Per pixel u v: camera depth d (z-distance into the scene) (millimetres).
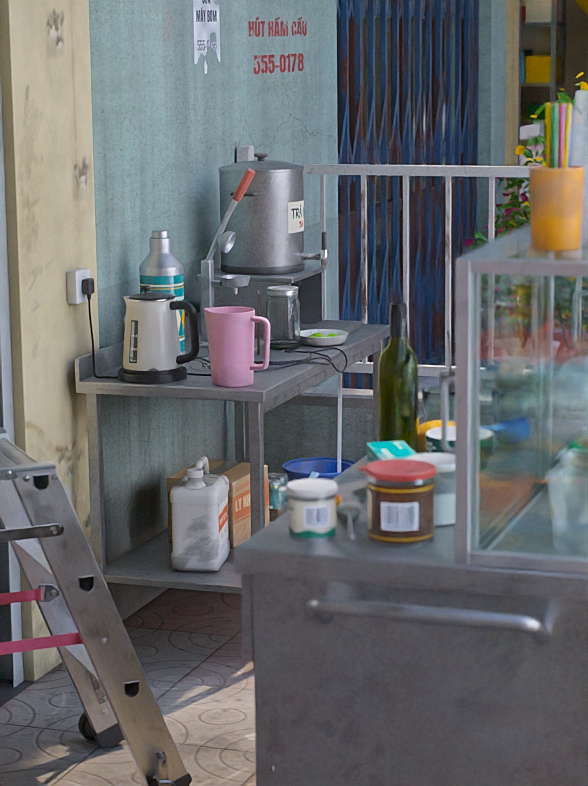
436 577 2937
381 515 3026
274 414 6220
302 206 5799
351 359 5663
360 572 2976
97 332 5247
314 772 3075
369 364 6134
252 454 4956
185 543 5158
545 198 2867
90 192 5162
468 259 2847
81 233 5123
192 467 5557
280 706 3074
